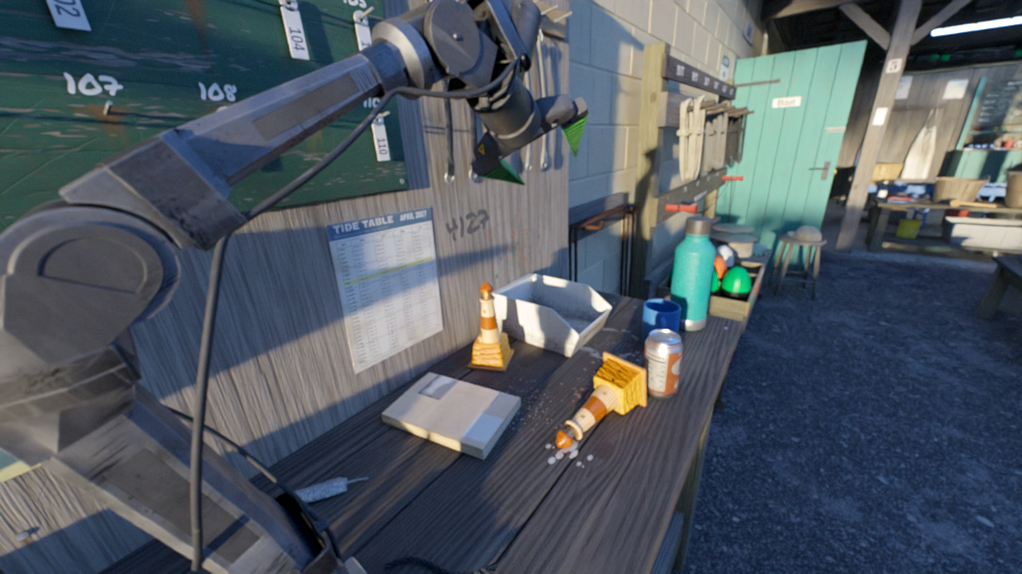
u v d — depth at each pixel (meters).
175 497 0.219
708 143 2.194
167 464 0.214
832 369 2.219
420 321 0.783
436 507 0.512
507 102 0.351
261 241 0.524
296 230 0.558
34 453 0.174
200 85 0.434
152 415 0.208
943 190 4.027
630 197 1.957
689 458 0.574
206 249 0.190
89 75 0.368
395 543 0.468
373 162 0.624
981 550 1.249
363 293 0.664
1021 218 4.392
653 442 0.603
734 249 2.469
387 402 0.729
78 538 0.430
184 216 0.182
